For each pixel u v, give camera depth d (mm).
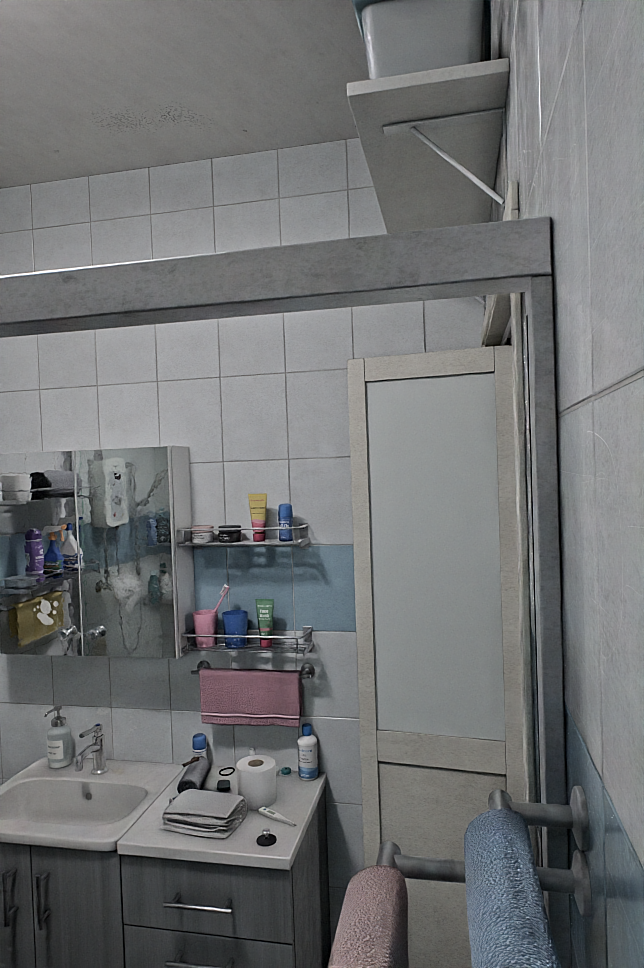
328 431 1828
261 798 1661
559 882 483
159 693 1958
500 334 1513
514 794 1548
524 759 828
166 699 1954
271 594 1877
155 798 1741
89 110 1612
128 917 1549
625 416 332
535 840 811
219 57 1425
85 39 1352
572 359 474
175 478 1814
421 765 1616
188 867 1513
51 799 1876
